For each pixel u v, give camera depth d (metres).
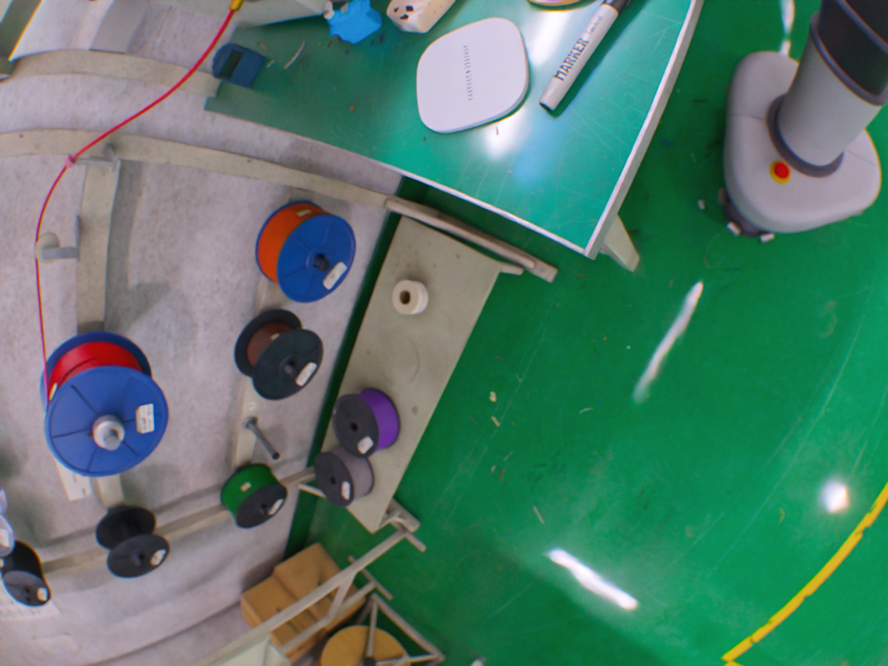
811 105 0.315
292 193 0.721
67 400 0.387
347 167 0.934
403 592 1.520
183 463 0.965
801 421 0.701
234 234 0.780
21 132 0.214
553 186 0.241
